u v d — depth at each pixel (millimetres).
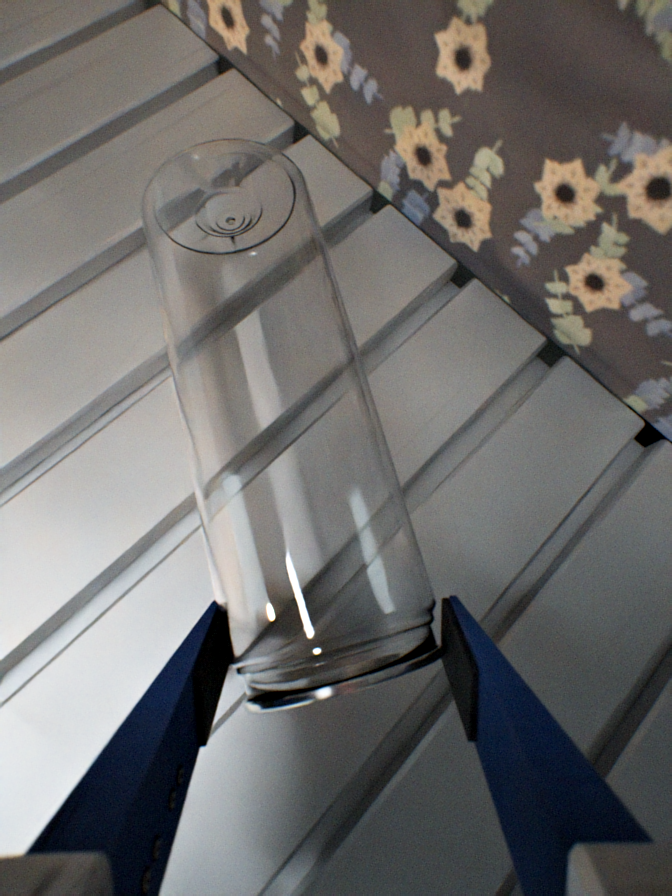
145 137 237
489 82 173
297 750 168
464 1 163
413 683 178
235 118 246
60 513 183
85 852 76
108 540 182
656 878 70
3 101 234
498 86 172
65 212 221
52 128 233
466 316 226
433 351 219
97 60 247
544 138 173
